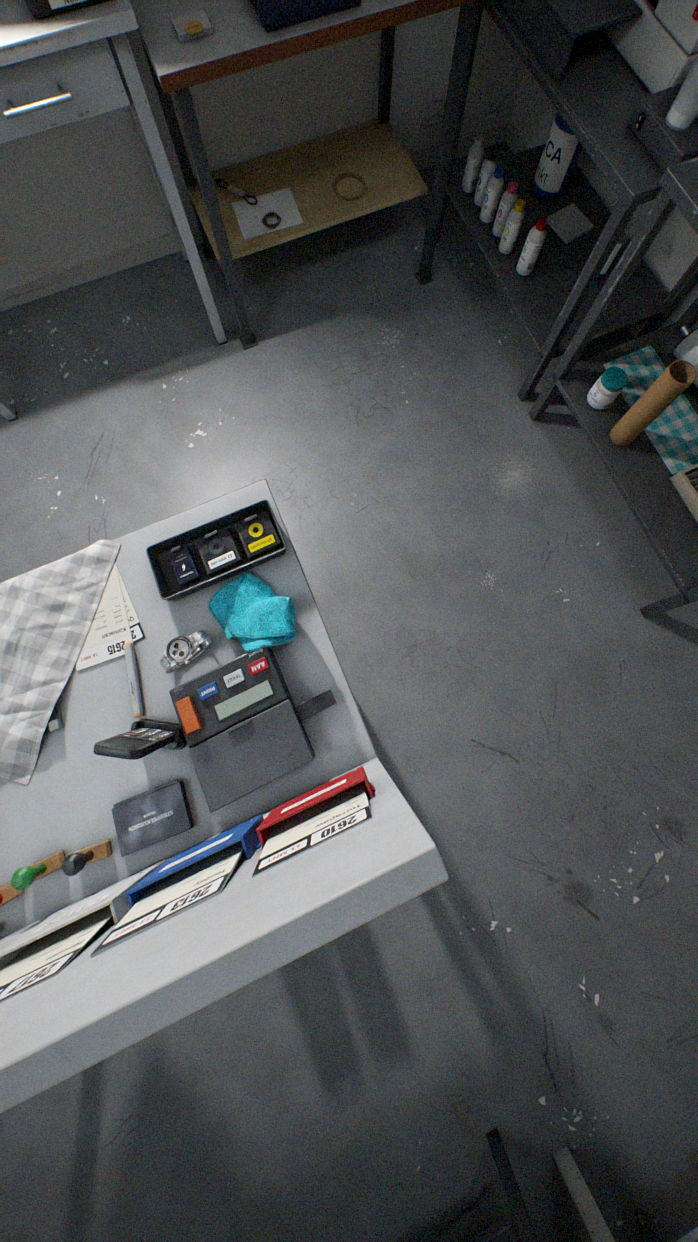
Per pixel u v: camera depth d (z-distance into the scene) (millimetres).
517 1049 1265
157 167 1217
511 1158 1209
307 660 691
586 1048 1267
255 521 721
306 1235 1168
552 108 1802
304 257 1909
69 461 1679
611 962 1316
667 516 1406
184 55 1029
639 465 1446
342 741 664
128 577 719
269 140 1706
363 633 1537
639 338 1560
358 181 1664
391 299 1862
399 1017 1281
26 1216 1173
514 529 1629
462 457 1695
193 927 255
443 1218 1178
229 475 1671
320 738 664
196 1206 1180
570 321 1405
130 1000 195
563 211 1672
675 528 1397
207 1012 1280
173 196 1291
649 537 1399
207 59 1027
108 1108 1227
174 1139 1212
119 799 643
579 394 1506
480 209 1690
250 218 1619
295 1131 1218
